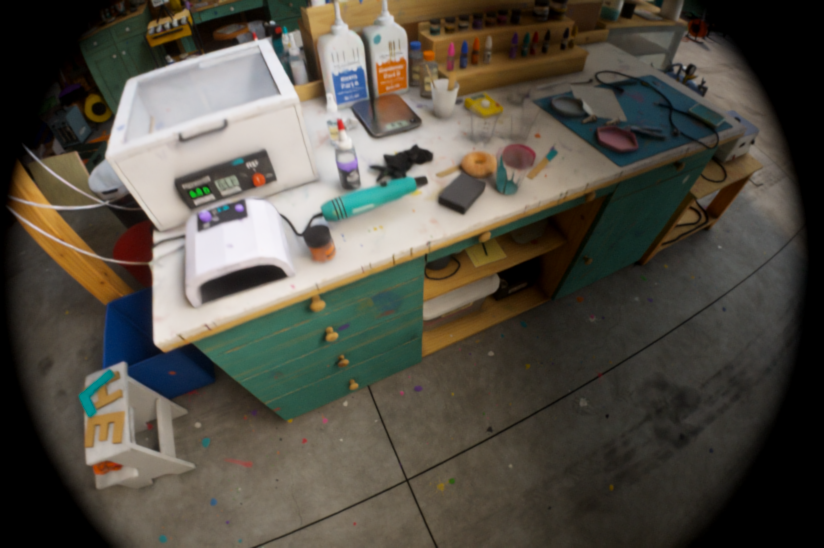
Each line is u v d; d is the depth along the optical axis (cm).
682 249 181.8
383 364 124.2
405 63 102.7
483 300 154.5
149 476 114.0
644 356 146.7
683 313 158.3
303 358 96.9
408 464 125.6
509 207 78.2
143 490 118.8
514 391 140.5
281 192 83.5
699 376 139.5
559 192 80.9
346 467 125.4
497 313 150.4
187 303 65.3
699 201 204.7
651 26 150.3
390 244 72.7
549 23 112.1
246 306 64.6
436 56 106.2
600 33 135.5
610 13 141.0
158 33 205.4
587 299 165.1
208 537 110.5
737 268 173.0
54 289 177.1
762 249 180.5
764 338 147.4
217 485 121.3
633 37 179.6
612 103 105.9
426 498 118.7
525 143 92.8
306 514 116.0
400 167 84.6
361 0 80.5
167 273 69.8
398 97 105.7
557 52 114.1
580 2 127.4
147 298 135.0
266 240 64.3
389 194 71.5
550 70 114.9
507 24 110.7
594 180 83.3
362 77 100.6
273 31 119.7
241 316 65.1
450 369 146.8
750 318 154.5
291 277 68.3
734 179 142.1
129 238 144.0
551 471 122.0
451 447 128.7
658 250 169.6
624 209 114.6
